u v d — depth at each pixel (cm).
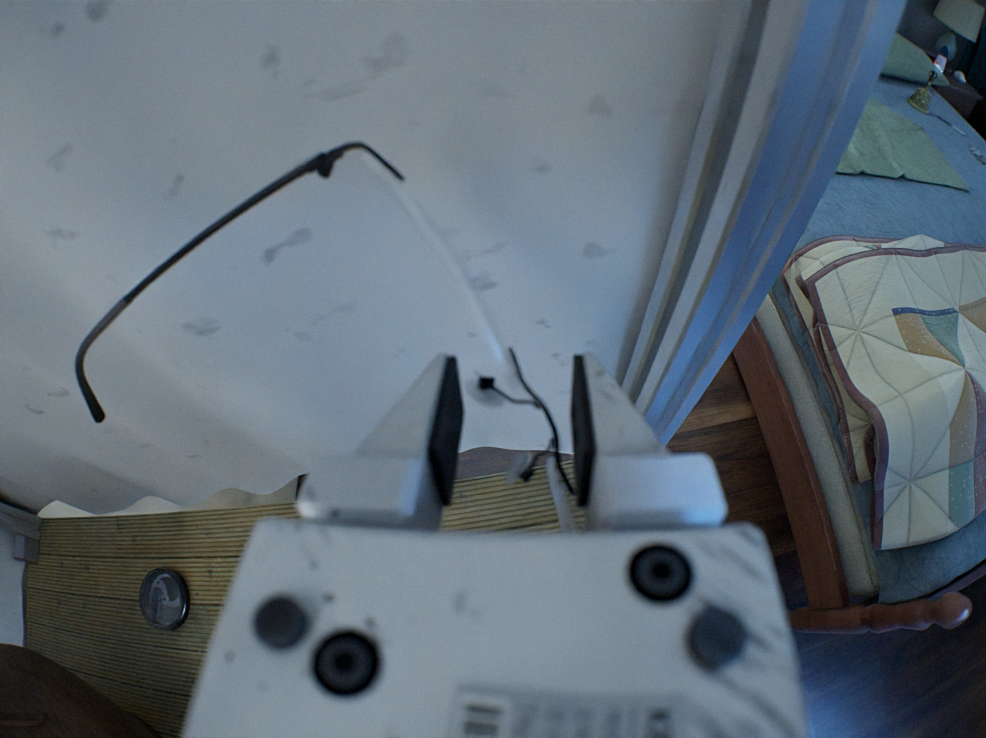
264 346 18.9
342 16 9.3
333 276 17.7
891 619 54.0
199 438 28.2
